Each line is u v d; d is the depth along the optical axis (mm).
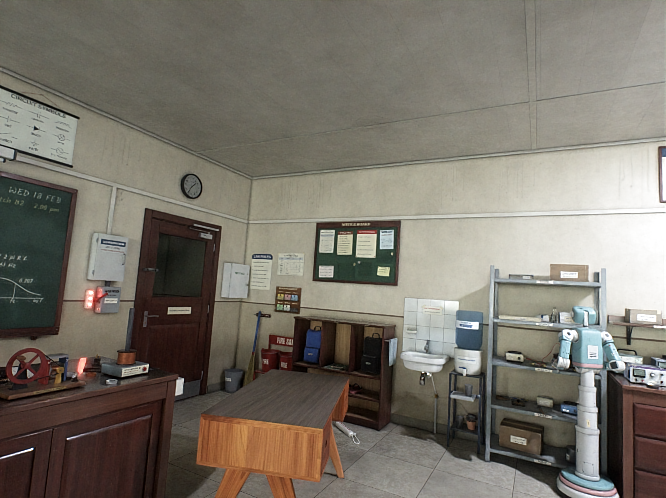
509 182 4097
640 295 3470
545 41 2336
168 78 3063
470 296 4142
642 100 2919
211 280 5069
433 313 4292
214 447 2000
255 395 2427
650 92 2804
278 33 2430
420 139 3941
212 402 4666
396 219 4626
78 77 3136
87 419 1796
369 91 3063
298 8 2199
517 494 2916
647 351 3400
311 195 5240
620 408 2931
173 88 3220
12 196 3121
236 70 2885
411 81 2878
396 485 2938
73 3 2273
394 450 3594
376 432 4028
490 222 4137
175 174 4555
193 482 2784
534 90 2877
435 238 4391
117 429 1925
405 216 4570
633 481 2782
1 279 3062
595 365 2967
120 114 3808
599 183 3718
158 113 3729
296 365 4621
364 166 4886
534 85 2810
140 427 2038
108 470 1886
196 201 4839
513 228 4025
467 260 4200
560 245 3809
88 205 3676
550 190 3907
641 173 3573
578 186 3797
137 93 3348
